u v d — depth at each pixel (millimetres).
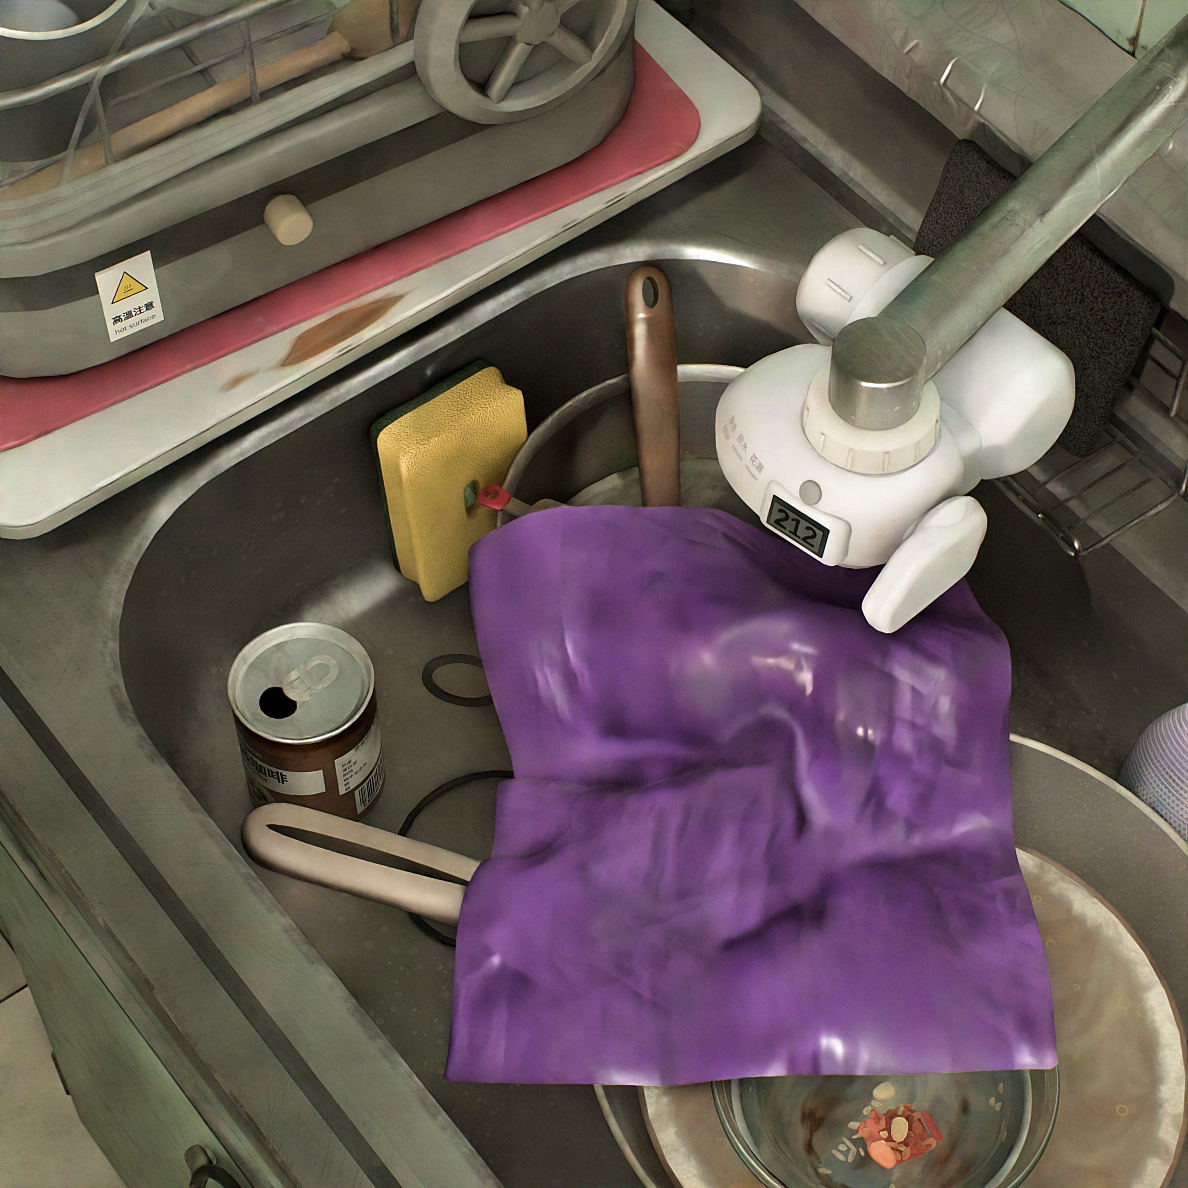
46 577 1134
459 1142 976
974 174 1156
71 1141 1793
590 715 1164
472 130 1175
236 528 1206
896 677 1117
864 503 797
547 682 1166
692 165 1261
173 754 1213
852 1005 1046
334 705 1144
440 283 1206
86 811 1058
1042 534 1187
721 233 1256
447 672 1261
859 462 795
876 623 798
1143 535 1144
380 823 1210
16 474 1139
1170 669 1155
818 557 812
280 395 1174
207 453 1176
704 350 1300
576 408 1249
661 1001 1052
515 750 1187
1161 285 1120
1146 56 866
